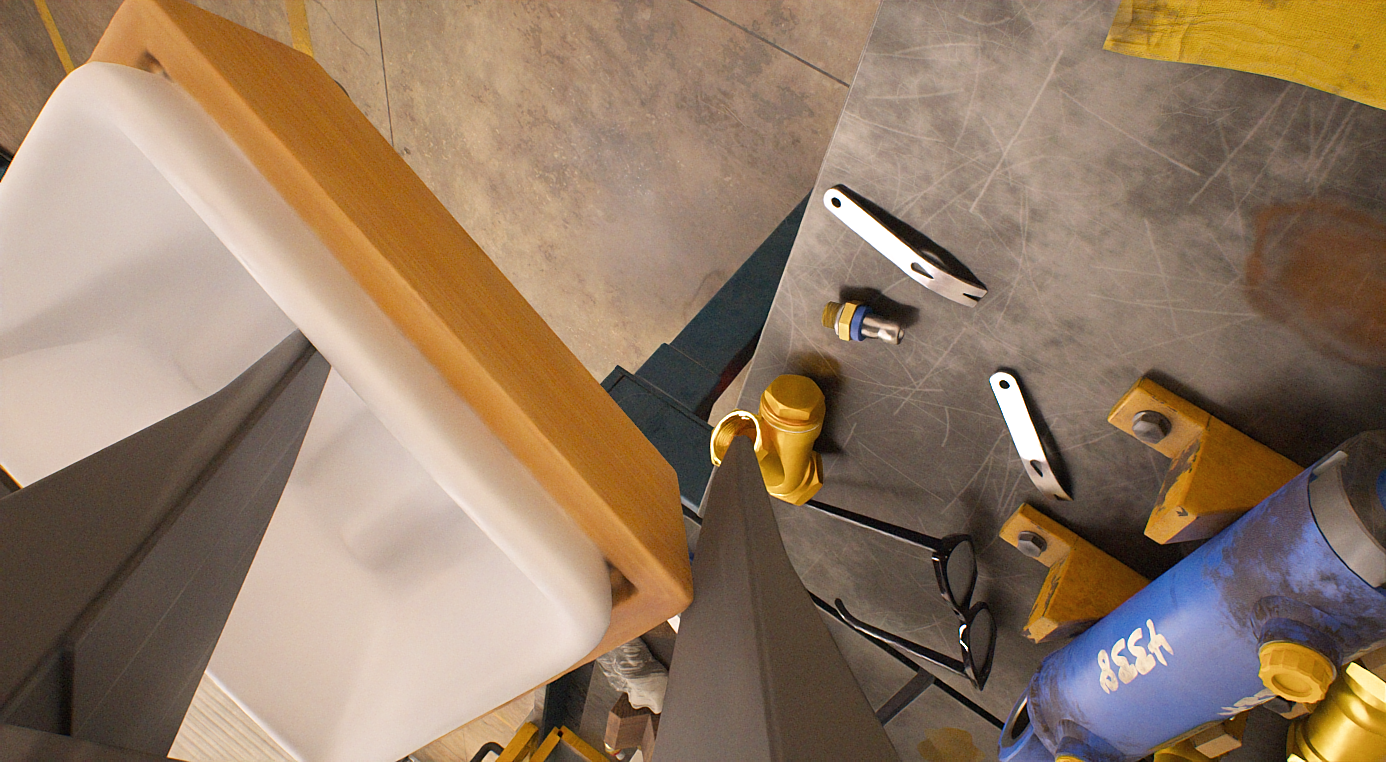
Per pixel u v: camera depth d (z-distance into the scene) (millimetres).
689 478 969
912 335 565
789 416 620
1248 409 470
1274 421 466
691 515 1001
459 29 2007
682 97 1782
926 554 699
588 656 166
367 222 146
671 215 2011
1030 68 421
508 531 142
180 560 115
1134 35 386
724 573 147
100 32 2939
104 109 132
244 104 139
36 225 150
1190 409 482
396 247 148
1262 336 441
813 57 1566
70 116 135
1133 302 468
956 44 433
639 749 1554
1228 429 478
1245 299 434
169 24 137
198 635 134
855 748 117
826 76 1576
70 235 155
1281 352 441
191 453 117
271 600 188
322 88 165
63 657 95
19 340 174
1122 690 507
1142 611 492
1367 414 437
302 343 142
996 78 433
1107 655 516
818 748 115
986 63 431
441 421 142
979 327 533
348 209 143
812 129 1662
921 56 447
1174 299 454
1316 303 416
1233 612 428
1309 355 434
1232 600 428
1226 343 454
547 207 2235
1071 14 396
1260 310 433
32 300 166
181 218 164
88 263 164
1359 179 376
